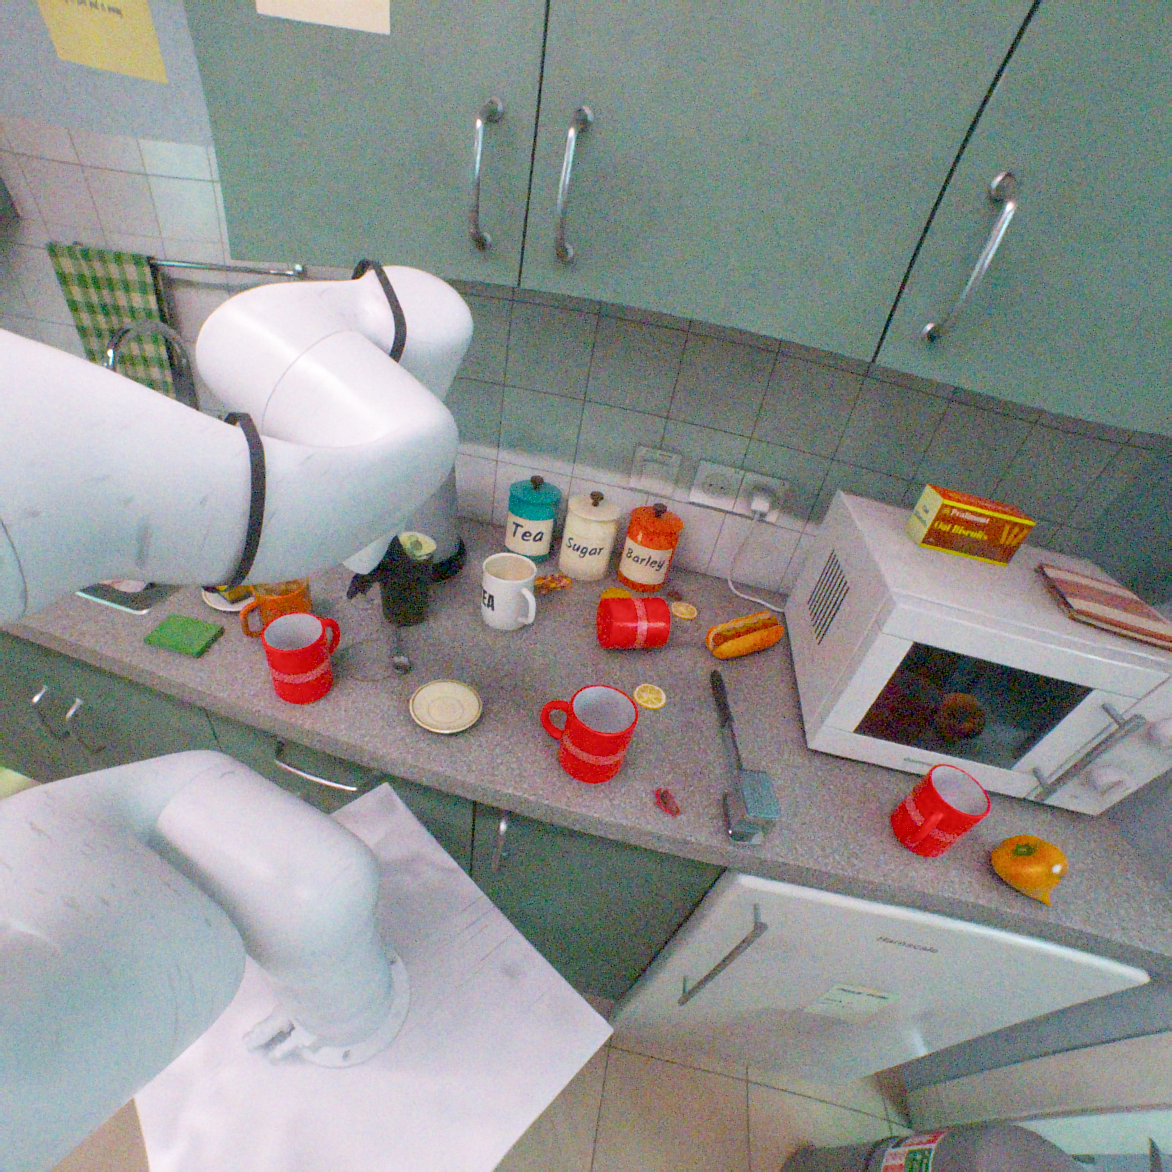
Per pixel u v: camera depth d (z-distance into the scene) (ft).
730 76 1.402
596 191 1.658
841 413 2.799
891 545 2.274
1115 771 2.002
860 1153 2.634
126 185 2.921
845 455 2.921
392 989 1.521
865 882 1.925
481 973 1.693
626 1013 3.343
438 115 1.617
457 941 1.770
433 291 0.962
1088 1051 2.549
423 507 2.861
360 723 2.238
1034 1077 2.760
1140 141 1.298
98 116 2.766
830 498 3.084
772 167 1.503
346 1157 1.253
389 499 0.741
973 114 1.331
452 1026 1.546
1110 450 2.521
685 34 1.373
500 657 2.684
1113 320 1.499
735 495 3.198
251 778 1.089
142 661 2.307
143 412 0.474
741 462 3.104
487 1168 1.274
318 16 1.530
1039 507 2.770
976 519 2.198
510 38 1.462
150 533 0.522
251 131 1.755
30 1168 0.495
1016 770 2.164
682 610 3.196
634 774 2.218
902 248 1.536
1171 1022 2.316
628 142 1.553
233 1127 1.267
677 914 2.609
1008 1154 1.984
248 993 1.520
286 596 2.344
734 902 2.194
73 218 3.112
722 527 3.366
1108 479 2.597
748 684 2.756
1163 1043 2.295
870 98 1.359
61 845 0.701
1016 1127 2.083
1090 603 1.992
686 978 2.746
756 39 1.346
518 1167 3.063
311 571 0.732
